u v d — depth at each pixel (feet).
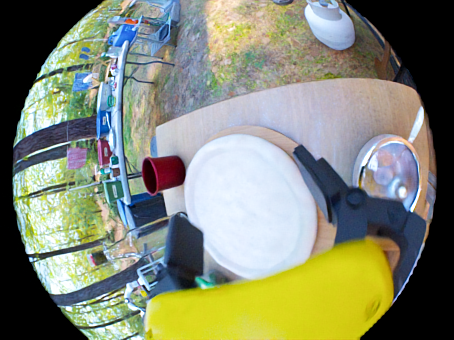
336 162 0.547
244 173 0.811
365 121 0.423
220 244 1.051
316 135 0.583
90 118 10.040
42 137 5.999
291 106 0.625
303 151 0.246
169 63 5.157
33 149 5.274
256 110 0.742
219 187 0.941
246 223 0.857
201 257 0.343
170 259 0.271
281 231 0.719
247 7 2.797
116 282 10.962
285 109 0.647
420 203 0.235
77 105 13.854
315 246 0.625
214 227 1.050
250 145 0.718
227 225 0.958
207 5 3.588
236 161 0.824
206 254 1.261
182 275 0.271
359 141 0.461
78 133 9.260
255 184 0.775
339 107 0.487
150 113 7.199
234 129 0.819
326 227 0.581
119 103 3.830
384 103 0.334
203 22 3.955
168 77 5.755
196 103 4.935
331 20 1.108
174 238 0.307
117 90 3.722
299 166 0.276
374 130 0.403
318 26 1.423
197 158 0.954
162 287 0.233
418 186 0.181
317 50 2.266
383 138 0.280
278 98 0.655
